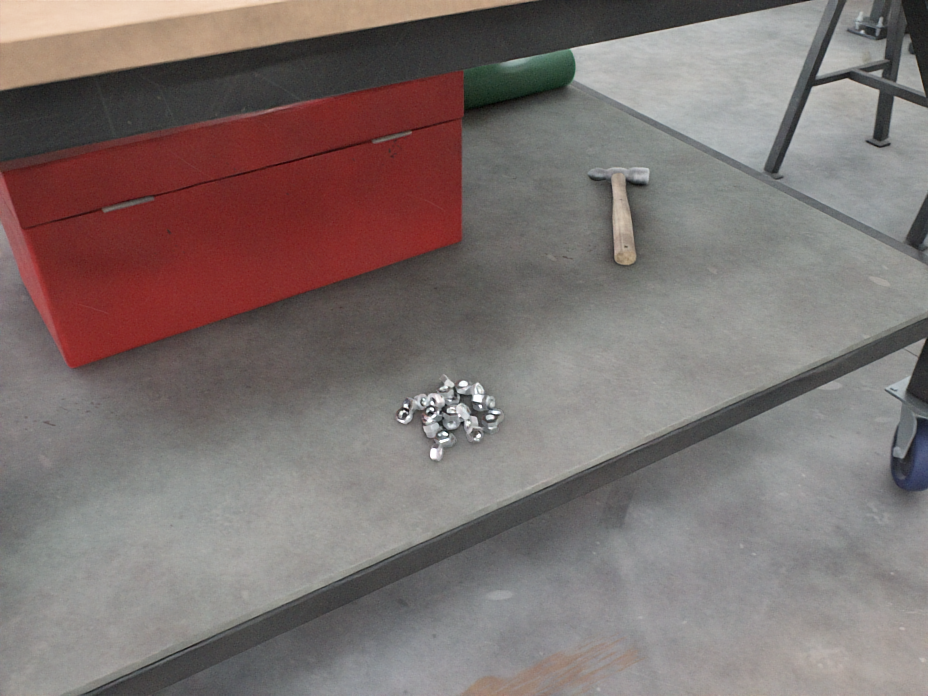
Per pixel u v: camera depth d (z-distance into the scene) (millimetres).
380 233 1280
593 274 1303
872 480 1500
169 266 1117
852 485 1491
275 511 923
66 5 494
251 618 829
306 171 1158
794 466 1527
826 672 1205
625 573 1340
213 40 498
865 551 1376
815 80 2315
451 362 1130
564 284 1280
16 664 776
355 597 890
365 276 1296
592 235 1397
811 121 2767
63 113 507
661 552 1373
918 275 1303
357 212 1238
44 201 989
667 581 1328
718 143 2629
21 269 1213
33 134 504
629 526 1416
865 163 2519
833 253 1354
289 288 1239
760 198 1501
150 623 811
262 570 861
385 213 1266
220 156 1080
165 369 1116
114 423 1033
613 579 1331
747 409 1103
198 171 1074
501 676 1198
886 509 1447
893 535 1402
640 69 3147
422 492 945
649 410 1055
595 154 1643
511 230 1409
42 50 456
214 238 1133
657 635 1251
